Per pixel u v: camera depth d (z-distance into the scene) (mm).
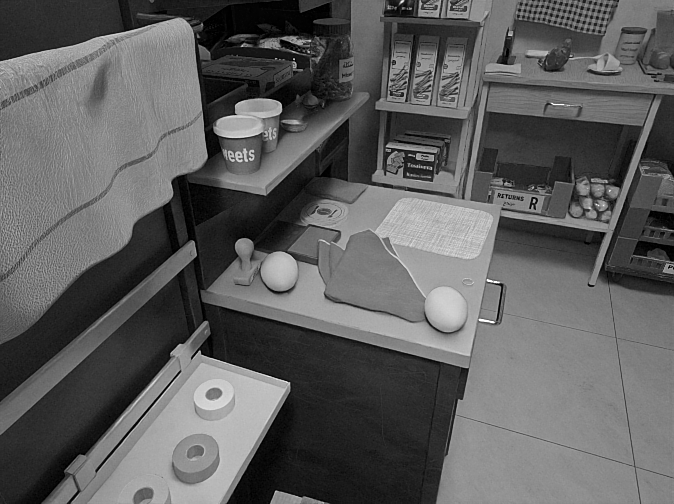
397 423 891
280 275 820
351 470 1010
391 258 920
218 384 791
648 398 1777
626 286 2310
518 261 2477
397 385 842
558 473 1536
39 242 416
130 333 708
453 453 1589
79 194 439
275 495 871
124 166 495
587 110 1940
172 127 545
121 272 667
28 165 392
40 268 421
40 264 420
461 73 1876
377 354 821
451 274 904
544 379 1844
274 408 766
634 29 2039
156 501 636
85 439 666
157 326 764
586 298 2237
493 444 1617
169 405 785
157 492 645
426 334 773
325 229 1013
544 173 2415
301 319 817
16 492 579
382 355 818
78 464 634
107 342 668
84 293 613
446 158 2247
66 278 450
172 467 700
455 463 1560
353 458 988
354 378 870
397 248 976
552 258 2499
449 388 788
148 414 742
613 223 2124
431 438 862
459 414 1712
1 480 557
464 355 739
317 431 984
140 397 724
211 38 2357
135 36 475
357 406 905
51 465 620
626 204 2128
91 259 469
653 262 2158
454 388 784
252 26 2344
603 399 1771
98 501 659
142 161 504
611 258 2208
